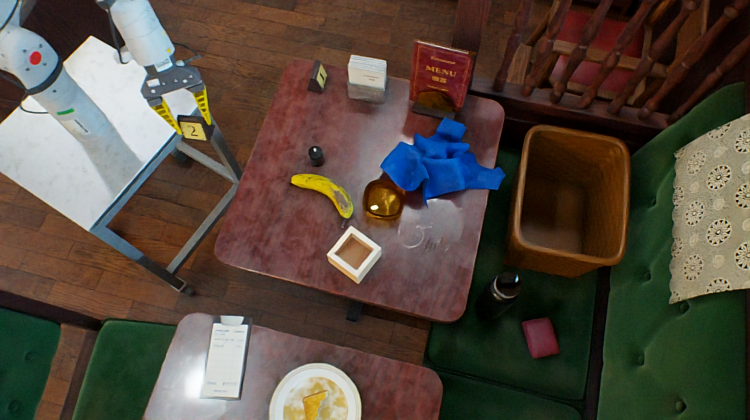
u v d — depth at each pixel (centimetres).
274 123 135.4
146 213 195.6
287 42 224.4
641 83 155.4
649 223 124.4
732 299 94.4
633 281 124.7
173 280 168.5
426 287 118.9
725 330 92.8
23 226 194.2
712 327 95.1
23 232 193.3
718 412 88.8
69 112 118.7
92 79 136.4
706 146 110.7
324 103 137.5
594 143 133.6
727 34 137.9
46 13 162.6
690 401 95.4
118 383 134.1
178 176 201.2
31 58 103.2
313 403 107.4
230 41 225.0
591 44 158.2
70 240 191.9
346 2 232.3
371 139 133.3
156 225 193.8
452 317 116.3
